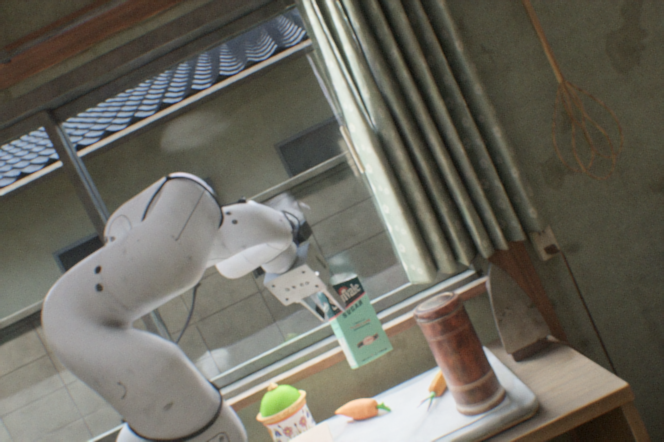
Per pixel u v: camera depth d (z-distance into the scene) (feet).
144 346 1.763
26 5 4.396
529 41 4.471
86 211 4.563
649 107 4.517
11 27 4.404
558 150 4.526
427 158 4.326
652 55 4.493
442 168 4.305
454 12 4.449
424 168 4.230
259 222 2.688
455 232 4.304
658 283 4.603
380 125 4.285
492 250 4.320
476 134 4.192
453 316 3.221
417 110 4.203
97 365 1.684
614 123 4.520
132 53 4.417
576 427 4.392
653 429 4.675
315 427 3.705
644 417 4.667
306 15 4.161
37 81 4.431
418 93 4.179
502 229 4.447
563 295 4.596
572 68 4.489
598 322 4.614
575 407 3.067
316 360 4.477
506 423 3.141
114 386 1.691
